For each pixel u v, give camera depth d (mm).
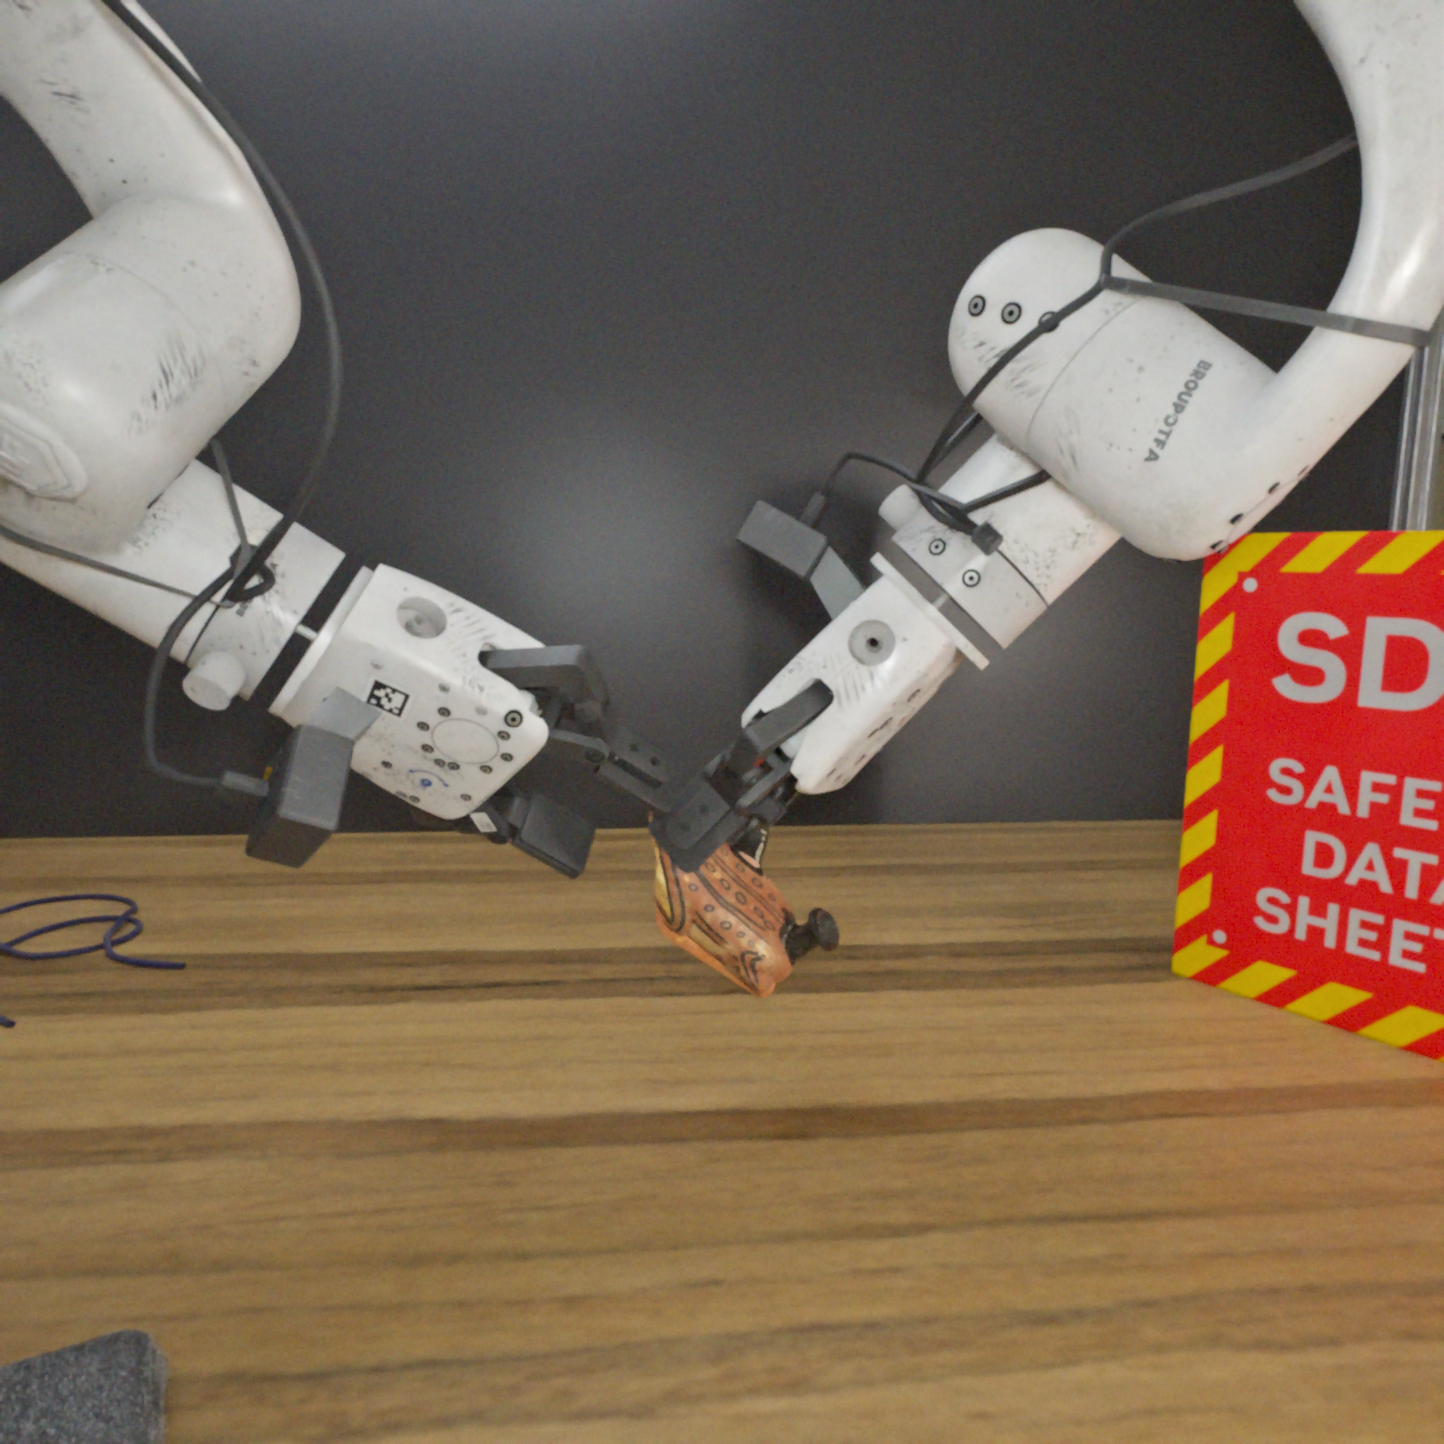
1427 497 1156
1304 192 1119
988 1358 381
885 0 1040
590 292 1049
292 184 1002
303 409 1033
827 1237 449
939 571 464
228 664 414
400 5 990
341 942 787
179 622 384
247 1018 655
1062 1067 604
